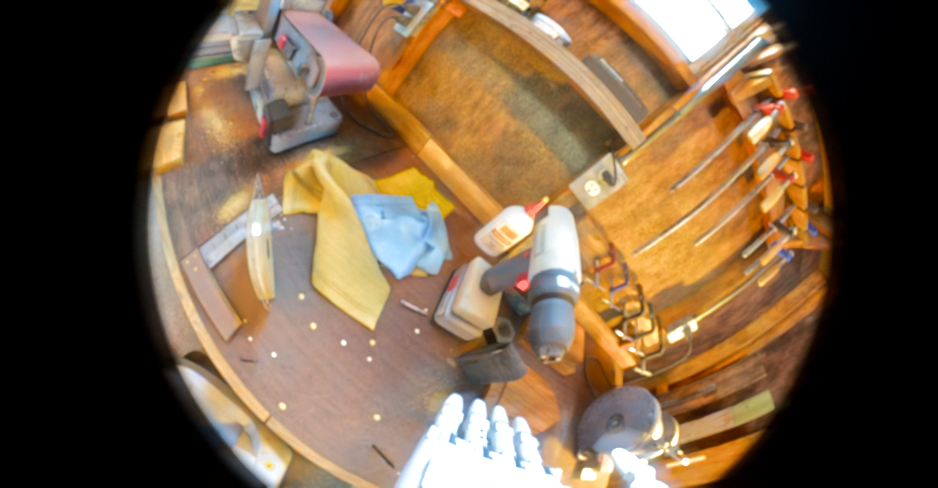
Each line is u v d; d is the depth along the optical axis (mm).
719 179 379
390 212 401
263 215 142
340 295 255
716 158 362
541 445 291
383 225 351
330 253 260
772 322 314
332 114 347
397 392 233
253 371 107
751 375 276
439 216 433
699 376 550
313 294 232
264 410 87
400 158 509
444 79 546
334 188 276
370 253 303
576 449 313
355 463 118
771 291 350
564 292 199
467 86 538
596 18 333
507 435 102
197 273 87
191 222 98
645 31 253
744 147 294
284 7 135
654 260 565
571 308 190
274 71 197
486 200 553
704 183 409
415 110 620
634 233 559
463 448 67
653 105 392
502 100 529
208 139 136
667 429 273
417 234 388
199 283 86
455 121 598
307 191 292
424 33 437
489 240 506
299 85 257
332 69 187
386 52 545
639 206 522
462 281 366
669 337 513
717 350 541
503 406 299
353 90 251
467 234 526
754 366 290
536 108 511
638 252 432
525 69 470
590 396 469
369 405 194
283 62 213
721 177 373
